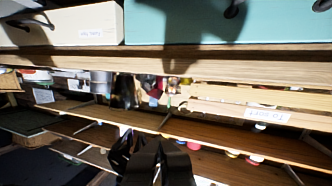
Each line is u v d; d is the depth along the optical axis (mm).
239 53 168
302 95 216
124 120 653
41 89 1134
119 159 241
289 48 150
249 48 162
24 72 457
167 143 114
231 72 162
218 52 176
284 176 588
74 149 956
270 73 148
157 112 805
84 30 235
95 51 245
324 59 143
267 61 146
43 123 1043
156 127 593
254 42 159
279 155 432
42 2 606
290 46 149
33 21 230
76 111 740
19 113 1226
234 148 456
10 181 929
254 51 162
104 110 801
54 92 1104
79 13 228
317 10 130
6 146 1207
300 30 140
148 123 636
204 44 185
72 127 932
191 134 545
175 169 74
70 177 993
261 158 465
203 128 623
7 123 995
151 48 206
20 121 1049
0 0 626
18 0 604
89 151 945
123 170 224
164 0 175
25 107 1365
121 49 225
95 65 233
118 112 781
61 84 1037
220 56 176
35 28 277
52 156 1210
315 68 134
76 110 759
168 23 183
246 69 155
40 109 1275
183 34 181
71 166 1103
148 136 900
